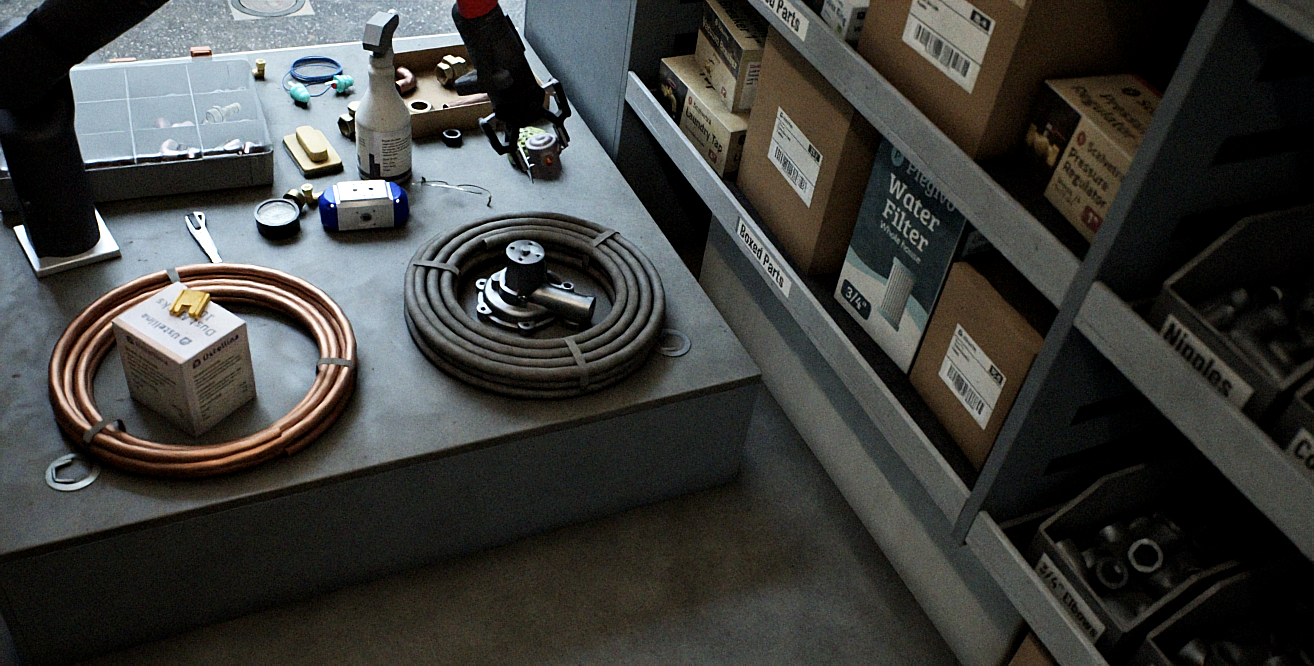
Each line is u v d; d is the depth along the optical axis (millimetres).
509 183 1932
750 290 1983
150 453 1356
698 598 1650
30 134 1501
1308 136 1058
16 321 1544
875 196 1474
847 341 1482
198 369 1381
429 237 1796
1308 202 1143
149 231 1717
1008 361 1302
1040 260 1124
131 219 1732
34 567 1313
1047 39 1189
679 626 1611
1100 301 1063
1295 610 1222
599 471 1655
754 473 1844
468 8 1571
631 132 2018
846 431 1787
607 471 1663
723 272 2063
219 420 1460
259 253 1714
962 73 1250
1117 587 1235
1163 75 1395
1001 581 1280
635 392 1603
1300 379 950
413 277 1641
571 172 1981
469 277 1738
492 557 1655
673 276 1806
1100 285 1063
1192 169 1012
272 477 1408
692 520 1755
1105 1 1191
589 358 1567
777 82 1611
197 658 1477
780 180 1652
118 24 1387
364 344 1601
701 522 1755
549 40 2234
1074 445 1286
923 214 1401
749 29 1757
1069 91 1202
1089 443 1300
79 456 1389
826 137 1517
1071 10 1176
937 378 1438
